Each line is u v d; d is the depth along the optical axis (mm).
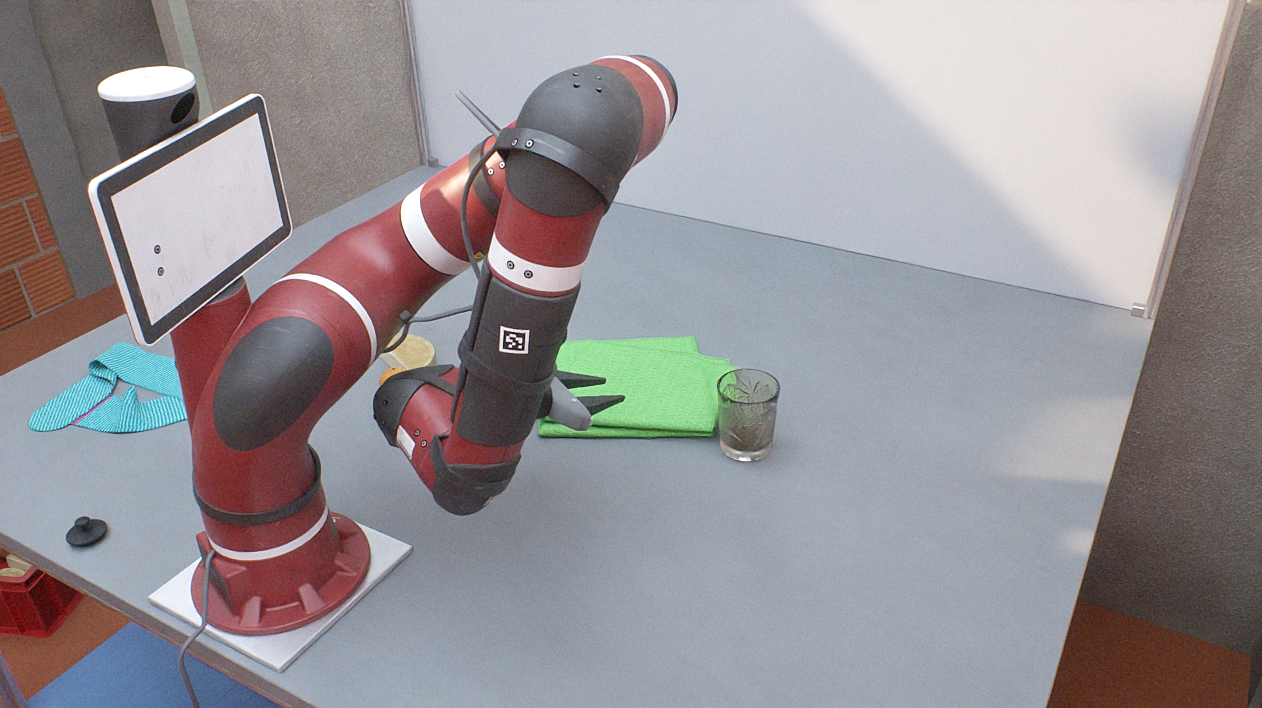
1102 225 1702
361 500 1361
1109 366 1595
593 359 1592
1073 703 2039
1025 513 1304
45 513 1354
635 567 1238
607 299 1826
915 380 1575
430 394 1113
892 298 1802
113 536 1311
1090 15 1564
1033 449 1418
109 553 1284
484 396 962
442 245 1100
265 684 1113
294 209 3041
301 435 1060
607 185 854
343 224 2140
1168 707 2025
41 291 3532
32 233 3452
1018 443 1431
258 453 1034
